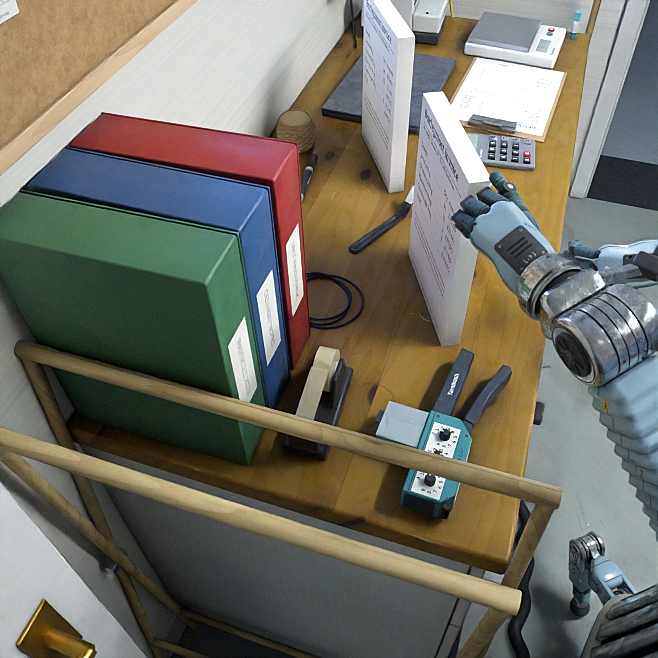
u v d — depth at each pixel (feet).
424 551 2.648
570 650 4.988
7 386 2.556
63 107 2.394
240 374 2.426
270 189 2.332
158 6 2.839
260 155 2.394
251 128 4.231
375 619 3.573
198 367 2.322
